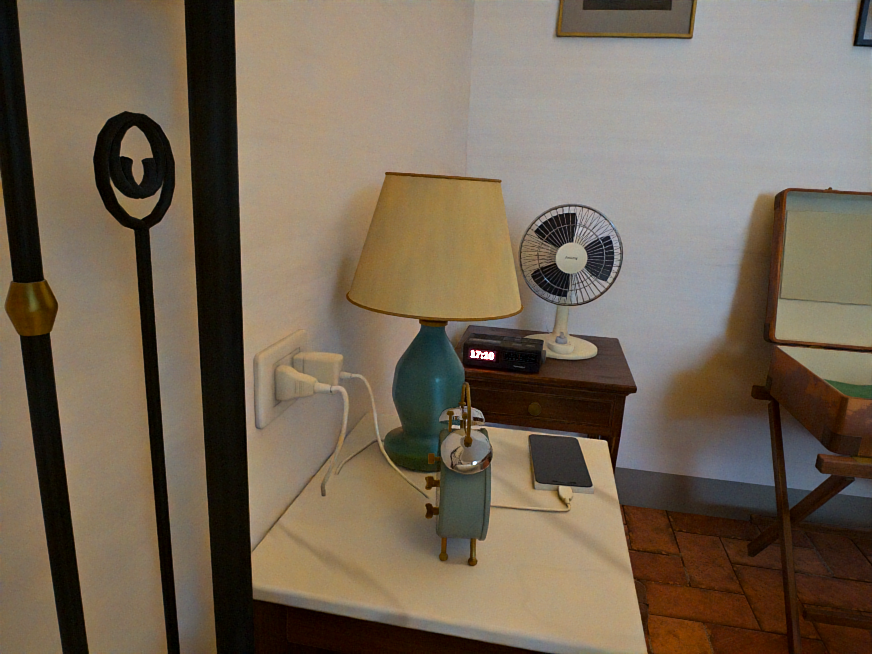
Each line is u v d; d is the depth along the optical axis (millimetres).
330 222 758
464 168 1814
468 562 604
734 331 1787
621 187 1757
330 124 727
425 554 618
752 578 1625
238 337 437
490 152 1807
